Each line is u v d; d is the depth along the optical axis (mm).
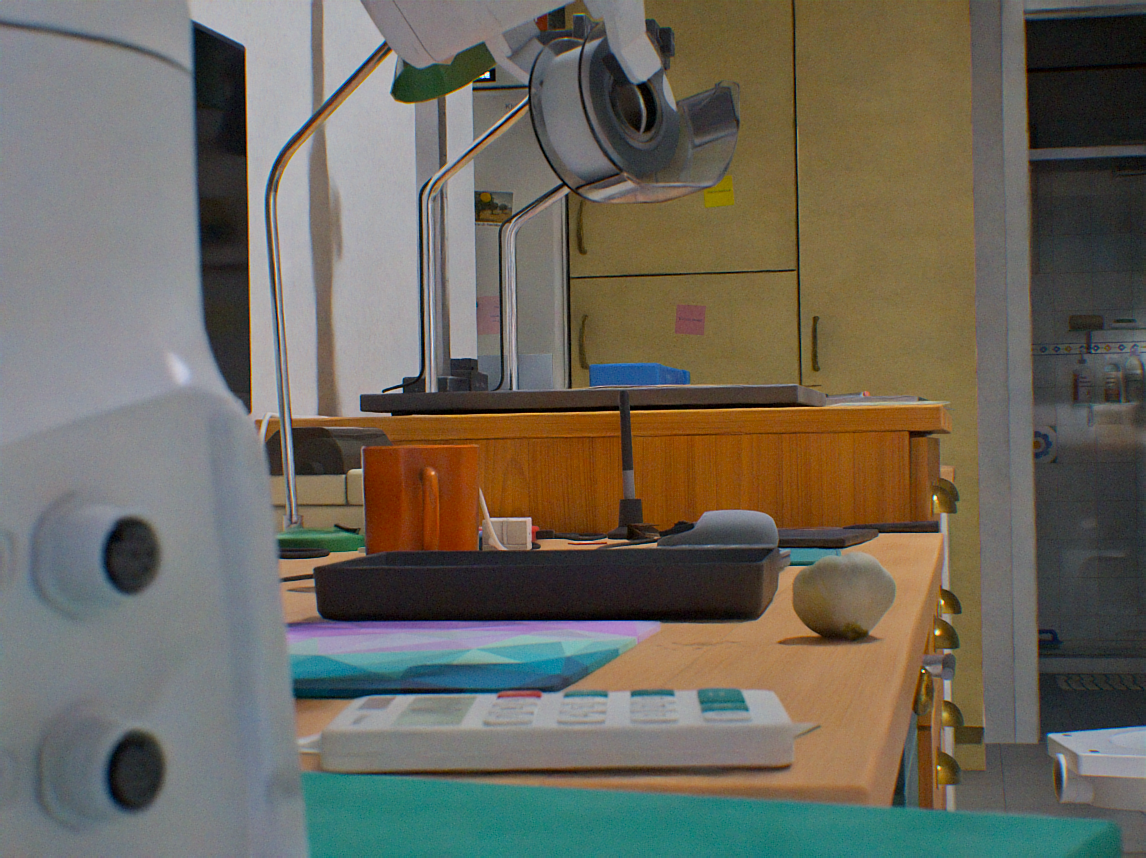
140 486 310
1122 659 7595
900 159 5380
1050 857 389
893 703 751
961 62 5354
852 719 701
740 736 593
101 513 293
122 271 324
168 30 341
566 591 1118
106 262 321
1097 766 3031
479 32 969
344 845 414
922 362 5367
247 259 1812
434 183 2304
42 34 314
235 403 327
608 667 881
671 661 901
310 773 508
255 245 2353
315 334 2562
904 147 5379
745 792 569
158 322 327
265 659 325
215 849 321
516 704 640
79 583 292
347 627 1056
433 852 405
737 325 5454
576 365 5532
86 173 319
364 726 604
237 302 1788
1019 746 5820
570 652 906
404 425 2261
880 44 5392
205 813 320
